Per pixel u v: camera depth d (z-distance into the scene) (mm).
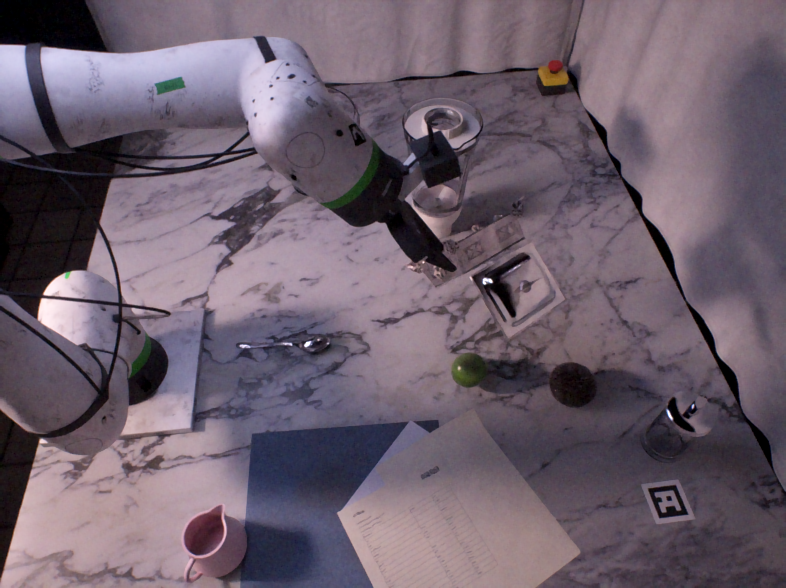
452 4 1552
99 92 639
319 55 1635
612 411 1054
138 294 1245
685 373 1098
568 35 1623
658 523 934
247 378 1114
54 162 2789
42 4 2676
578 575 891
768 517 936
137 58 659
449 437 1026
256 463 1007
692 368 1104
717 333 1131
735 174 1034
